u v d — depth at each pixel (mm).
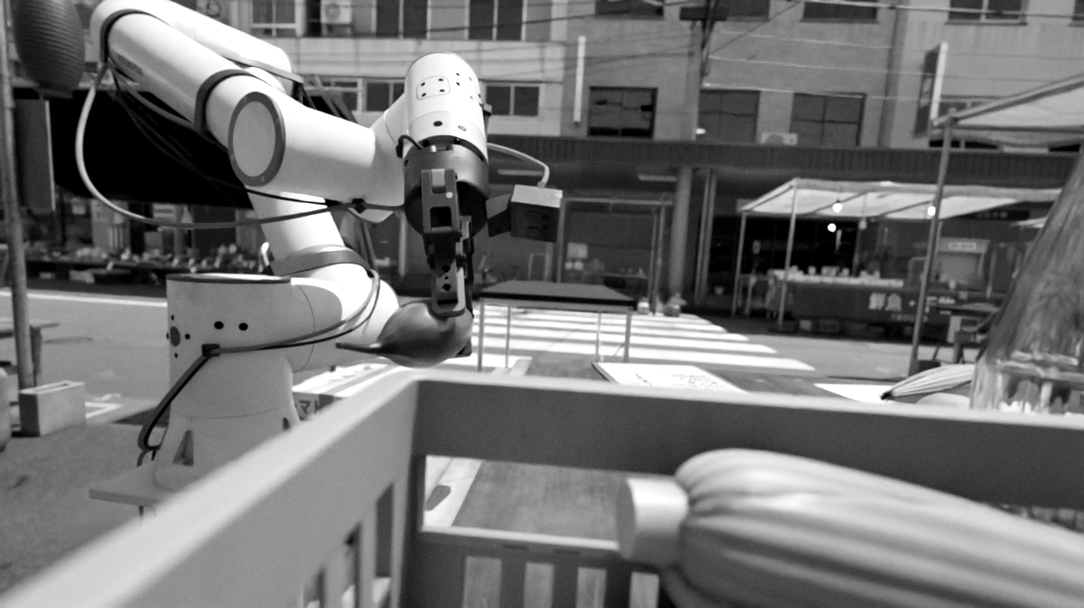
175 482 483
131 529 78
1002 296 6961
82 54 2191
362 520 146
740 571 132
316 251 622
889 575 128
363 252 720
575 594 195
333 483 124
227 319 483
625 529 155
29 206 2070
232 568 87
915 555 131
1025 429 174
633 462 186
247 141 423
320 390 1501
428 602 200
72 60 2147
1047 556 136
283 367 537
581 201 9041
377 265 10582
